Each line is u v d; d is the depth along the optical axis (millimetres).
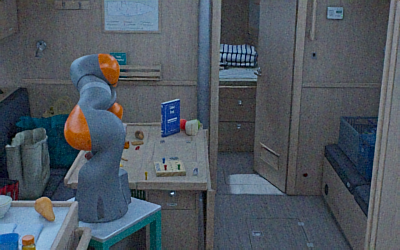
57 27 4219
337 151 4285
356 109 4426
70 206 2161
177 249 3067
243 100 5496
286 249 3750
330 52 4298
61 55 4278
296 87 4357
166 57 4293
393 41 1355
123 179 2468
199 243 3812
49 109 4394
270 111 4742
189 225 3028
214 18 4203
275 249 3748
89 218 2326
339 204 4057
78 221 2231
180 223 3024
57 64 4297
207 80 4241
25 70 4306
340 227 4012
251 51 6072
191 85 4347
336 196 4141
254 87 5458
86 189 2329
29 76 4320
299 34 4244
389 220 1376
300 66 4312
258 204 4438
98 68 2579
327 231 4010
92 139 2261
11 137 3880
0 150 3652
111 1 4167
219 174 5048
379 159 1469
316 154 4526
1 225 2004
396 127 1336
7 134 3795
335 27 4246
